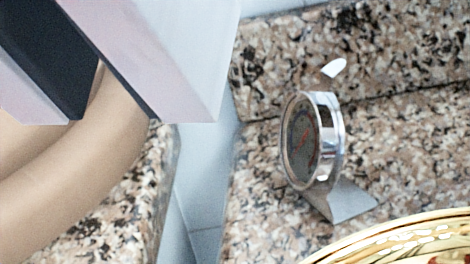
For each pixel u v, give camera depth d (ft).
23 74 0.368
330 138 2.216
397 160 2.443
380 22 2.664
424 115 2.611
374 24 2.668
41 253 2.311
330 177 2.253
